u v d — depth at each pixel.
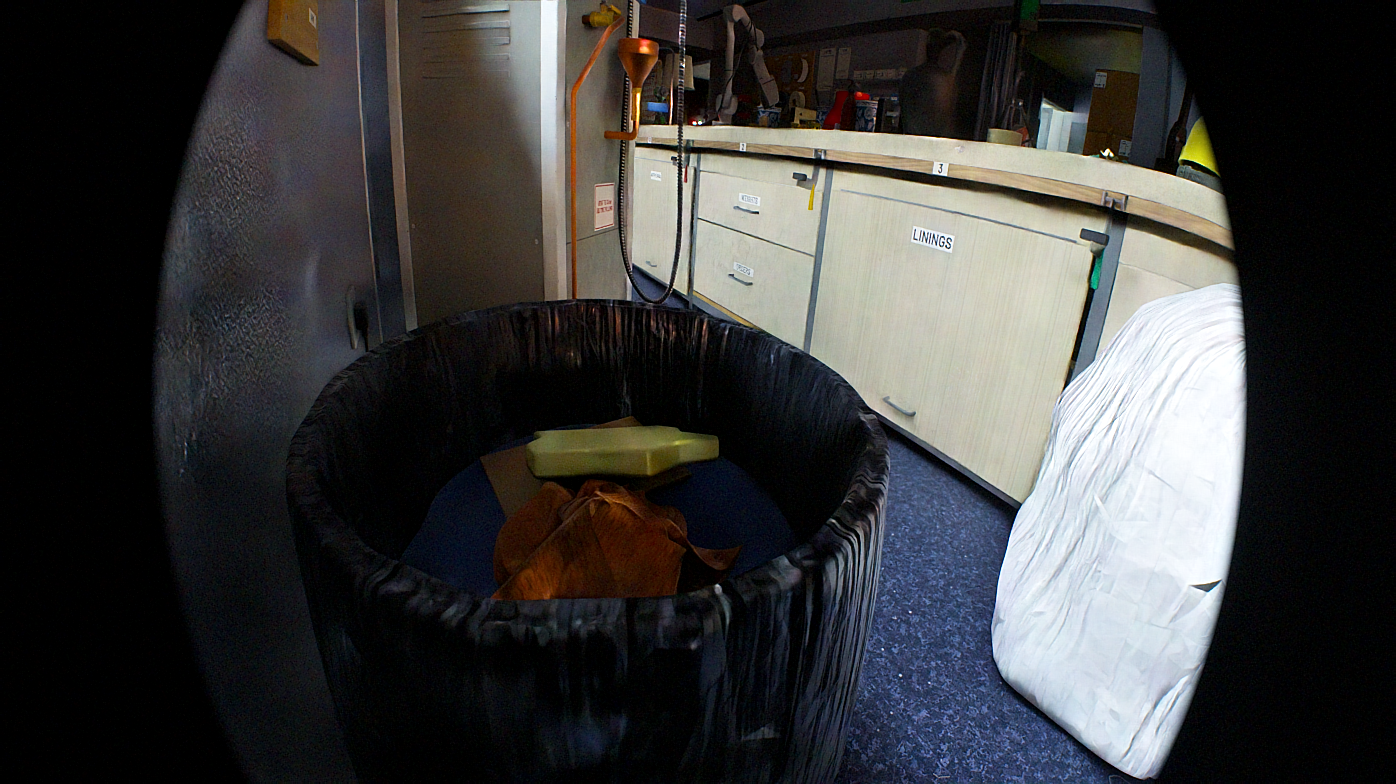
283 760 0.288
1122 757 0.695
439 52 0.993
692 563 0.325
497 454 0.459
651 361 0.563
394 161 1.093
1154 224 0.945
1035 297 1.198
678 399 0.574
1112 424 0.724
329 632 0.206
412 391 0.416
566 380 0.555
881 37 5.333
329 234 0.730
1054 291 1.153
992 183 1.232
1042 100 6.509
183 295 0.227
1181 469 0.618
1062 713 0.790
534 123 0.984
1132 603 0.678
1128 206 0.953
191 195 0.236
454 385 0.456
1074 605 0.766
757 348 0.511
